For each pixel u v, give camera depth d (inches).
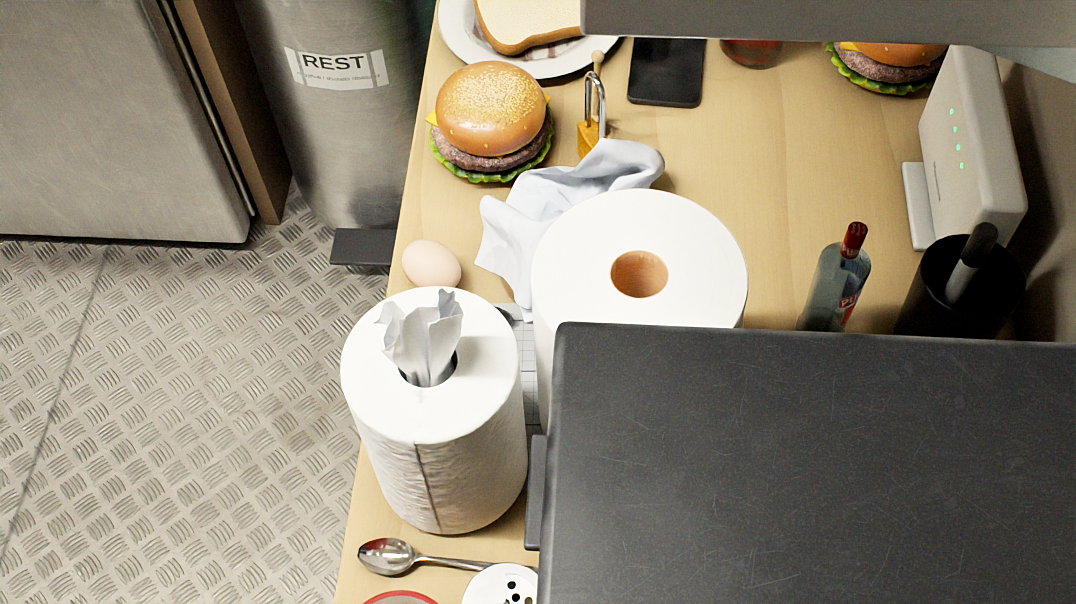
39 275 75.44
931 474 20.50
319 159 68.80
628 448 21.02
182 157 66.47
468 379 28.46
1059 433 20.85
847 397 21.44
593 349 22.25
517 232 36.69
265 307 73.30
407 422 27.85
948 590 19.30
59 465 67.51
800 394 21.51
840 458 20.75
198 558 63.91
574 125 42.34
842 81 43.06
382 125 65.03
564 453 21.02
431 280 37.16
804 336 22.24
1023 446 20.74
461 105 39.14
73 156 67.22
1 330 73.09
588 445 21.09
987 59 36.52
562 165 41.27
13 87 62.16
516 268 37.72
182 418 68.97
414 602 29.21
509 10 44.47
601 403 21.57
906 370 21.72
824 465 20.68
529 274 36.53
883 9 17.58
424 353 27.60
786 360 21.94
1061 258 34.12
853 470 20.60
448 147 39.96
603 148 37.96
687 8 17.87
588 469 20.82
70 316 73.50
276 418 68.72
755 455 20.84
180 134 64.61
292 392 69.69
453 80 39.96
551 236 29.52
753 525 20.09
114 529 65.08
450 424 27.77
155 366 71.12
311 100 63.62
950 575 19.45
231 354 71.40
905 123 41.76
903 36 18.03
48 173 68.91
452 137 39.26
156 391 70.10
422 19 60.00
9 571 63.91
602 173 38.81
